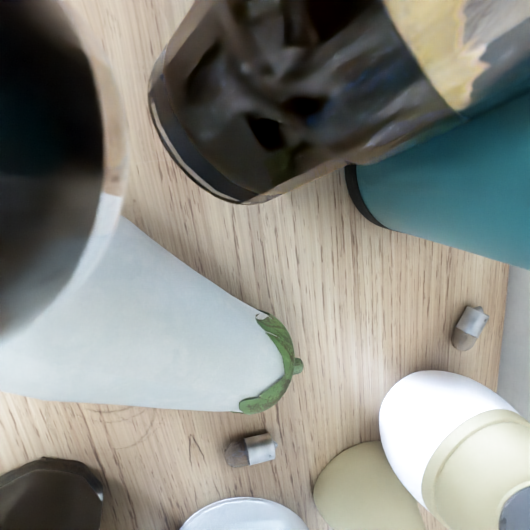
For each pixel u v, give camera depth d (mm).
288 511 239
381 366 234
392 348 233
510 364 287
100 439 195
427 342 239
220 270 188
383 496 218
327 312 212
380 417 234
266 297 199
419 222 149
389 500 216
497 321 253
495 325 254
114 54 150
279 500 243
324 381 225
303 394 223
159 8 149
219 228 182
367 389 236
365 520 214
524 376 277
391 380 240
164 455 209
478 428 180
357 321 220
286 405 222
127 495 210
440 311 235
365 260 210
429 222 142
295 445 233
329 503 232
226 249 186
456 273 230
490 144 102
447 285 231
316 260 201
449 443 181
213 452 217
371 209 180
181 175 170
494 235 112
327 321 214
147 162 165
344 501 225
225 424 214
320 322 213
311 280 204
